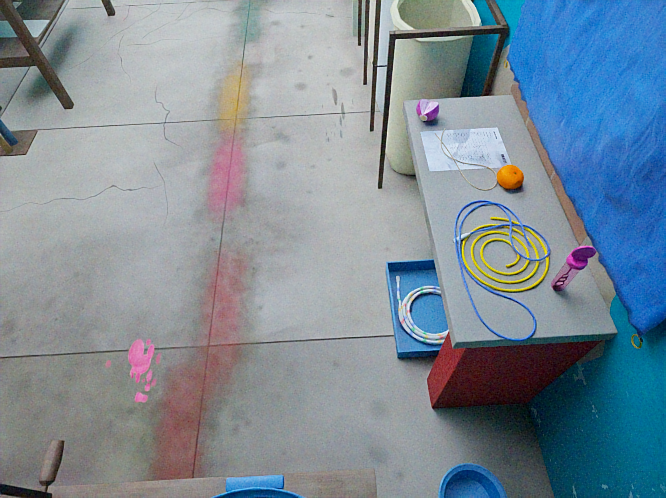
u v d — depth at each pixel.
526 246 1.105
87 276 1.800
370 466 1.372
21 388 1.543
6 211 2.012
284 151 2.184
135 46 2.760
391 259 1.805
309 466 1.377
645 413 0.898
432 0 1.692
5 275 1.814
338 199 1.997
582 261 0.927
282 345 1.607
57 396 1.524
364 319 1.656
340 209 1.963
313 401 1.490
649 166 0.784
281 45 2.720
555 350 1.065
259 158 2.161
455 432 1.421
